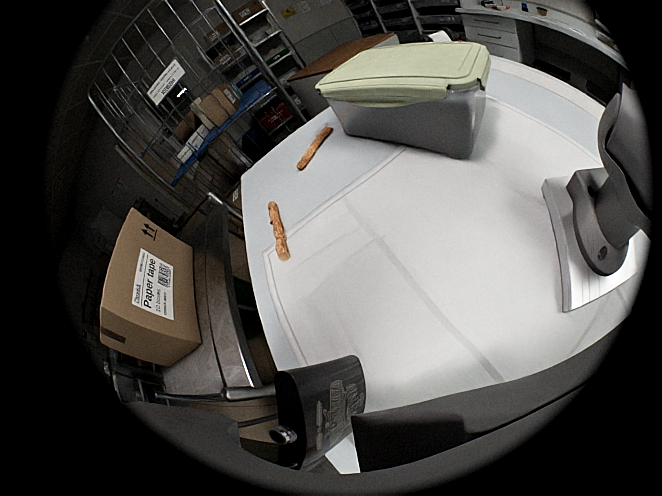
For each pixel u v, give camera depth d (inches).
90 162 44.95
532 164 6.36
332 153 13.24
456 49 6.83
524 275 4.48
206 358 7.25
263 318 7.99
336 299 7.31
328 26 88.39
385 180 9.88
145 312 5.63
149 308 6.15
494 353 3.48
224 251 12.69
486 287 5.07
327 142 14.35
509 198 6.32
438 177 8.59
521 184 6.28
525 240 5.11
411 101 7.30
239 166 109.31
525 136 7.24
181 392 5.27
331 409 2.72
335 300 7.30
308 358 6.02
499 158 7.49
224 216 15.87
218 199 16.68
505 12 21.61
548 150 6.10
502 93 9.68
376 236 8.31
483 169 7.65
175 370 6.90
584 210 3.06
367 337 5.87
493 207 6.53
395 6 58.66
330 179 11.76
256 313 40.89
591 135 4.39
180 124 34.71
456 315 5.05
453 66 5.86
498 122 8.59
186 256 13.35
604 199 2.05
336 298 7.34
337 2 79.08
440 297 5.70
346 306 6.97
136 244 8.24
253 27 71.51
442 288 5.86
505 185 6.70
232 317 8.74
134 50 34.74
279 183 13.98
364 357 5.40
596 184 2.74
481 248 5.95
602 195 2.20
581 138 4.91
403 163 10.01
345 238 8.91
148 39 39.16
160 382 32.32
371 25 83.18
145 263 8.19
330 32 91.59
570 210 3.87
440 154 9.28
